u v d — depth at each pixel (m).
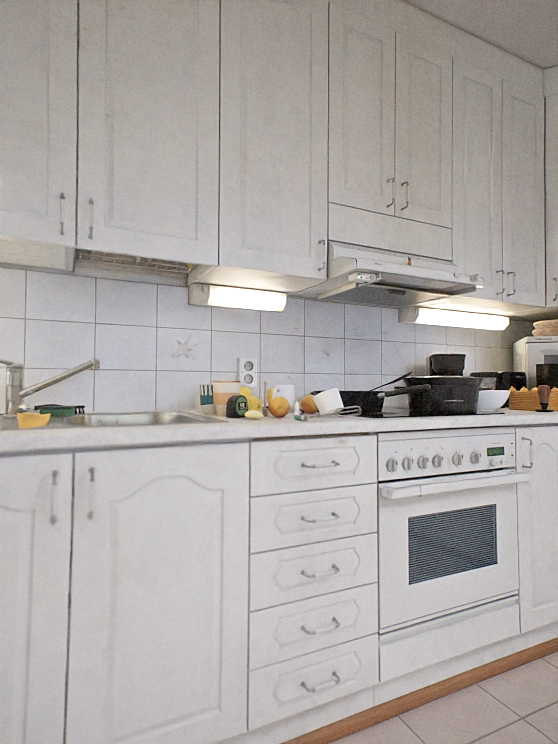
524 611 1.524
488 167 1.911
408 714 1.353
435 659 1.344
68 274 1.479
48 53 1.177
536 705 1.403
